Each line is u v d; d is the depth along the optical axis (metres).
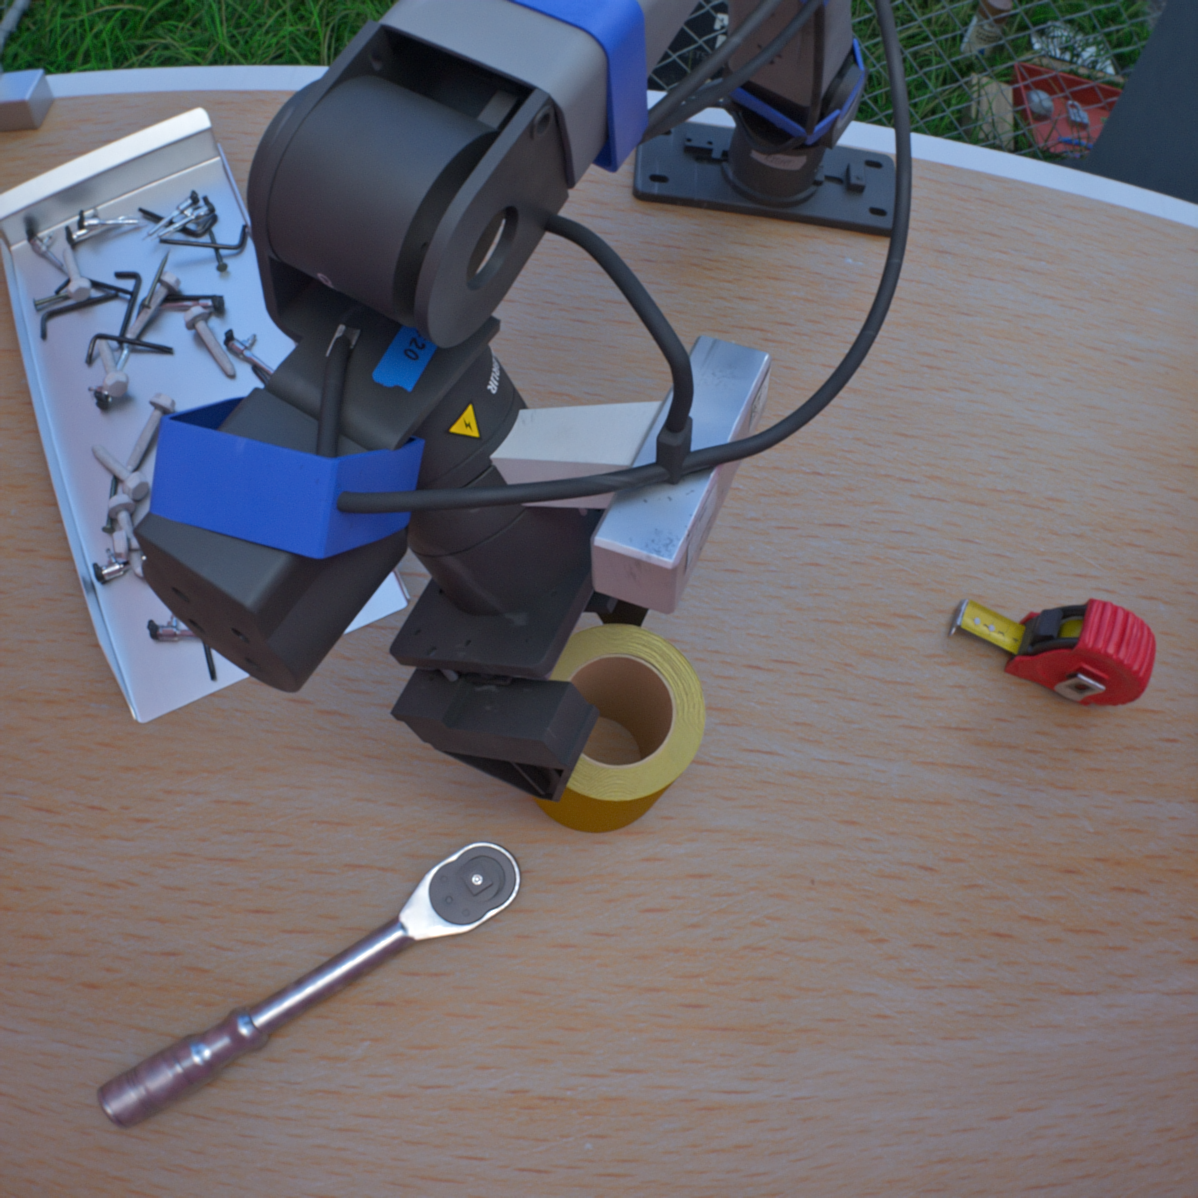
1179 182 1.186
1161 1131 0.511
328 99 0.236
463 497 0.272
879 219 0.693
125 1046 0.487
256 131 0.690
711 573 0.604
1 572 0.566
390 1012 0.508
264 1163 0.474
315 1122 0.485
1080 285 0.706
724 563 0.606
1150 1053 0.527
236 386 0.617
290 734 0.552
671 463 0.284
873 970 0.535
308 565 0.275
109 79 0.706
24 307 0.626
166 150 0.646
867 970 0.535
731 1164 0.495
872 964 0.537
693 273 0.674
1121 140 1.342
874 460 0.638
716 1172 0.493
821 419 0.645
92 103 0.693
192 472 0.260
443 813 0.546
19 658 0.550
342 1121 0.487
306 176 0.236
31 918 0.503
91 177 0.630
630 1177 0.489
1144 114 1.262
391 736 0.557
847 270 0.687
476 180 0.230
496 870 0.515
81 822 0.524
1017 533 0.631
